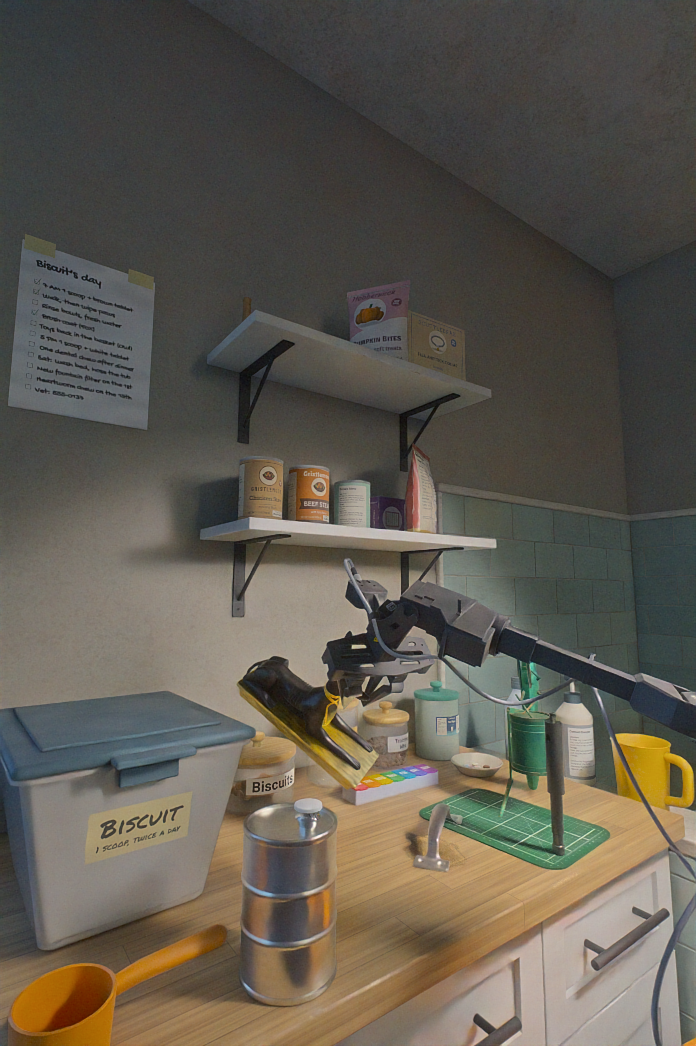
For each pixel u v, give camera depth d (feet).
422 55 3.921
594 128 4.532
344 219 4.183
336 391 3.829
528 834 2.507
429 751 3.620
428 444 4.478
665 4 3.573
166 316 3.255
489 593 4.692
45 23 3.014
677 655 5.751
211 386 3.382
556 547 5.357
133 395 3.082
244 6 3.597
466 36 3.785
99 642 2.854
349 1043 1.585
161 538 3.102
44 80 2.979
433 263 4.748
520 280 5.519
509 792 2.799
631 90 4.187
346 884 2.087
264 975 1.493
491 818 2.682
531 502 5.154
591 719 3.550
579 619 5.465
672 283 6.128
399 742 3.414
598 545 5.825
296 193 3.932
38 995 1.358
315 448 3.801
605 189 5.218
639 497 6.240
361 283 4.219
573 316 6.066
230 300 3.523
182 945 1.495
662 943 2.652
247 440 3.476
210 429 3.348
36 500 2.749
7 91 2.863
